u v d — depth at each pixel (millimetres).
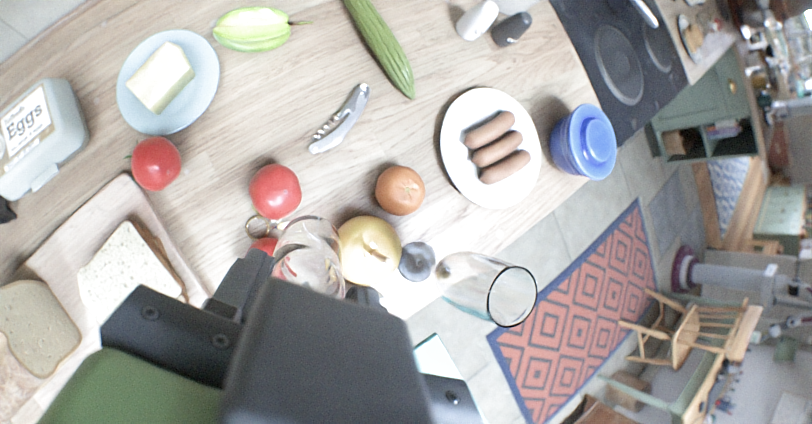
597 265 1842
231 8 359
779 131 3471
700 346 1364
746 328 1166
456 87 474
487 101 479
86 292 258
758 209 3510
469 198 464
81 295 256
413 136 451
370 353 52
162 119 328
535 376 1690
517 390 1648
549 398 1743
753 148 1349
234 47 353
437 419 71
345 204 421
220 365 57
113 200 302
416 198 400
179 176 348
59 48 265
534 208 525
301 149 400
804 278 1497
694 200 2403
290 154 396
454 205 473
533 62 527
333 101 413
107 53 300
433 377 86
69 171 290
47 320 233
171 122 331
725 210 2766
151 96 296
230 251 372
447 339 1493
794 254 2735
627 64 635
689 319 1614
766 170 3815
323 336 51
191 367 53
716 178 2643
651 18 540
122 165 319
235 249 374
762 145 1218
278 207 333
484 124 463
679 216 2274
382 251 359
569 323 1768
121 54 309
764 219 3321
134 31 312
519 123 502
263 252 119
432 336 480
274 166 341
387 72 424
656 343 2202
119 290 274
